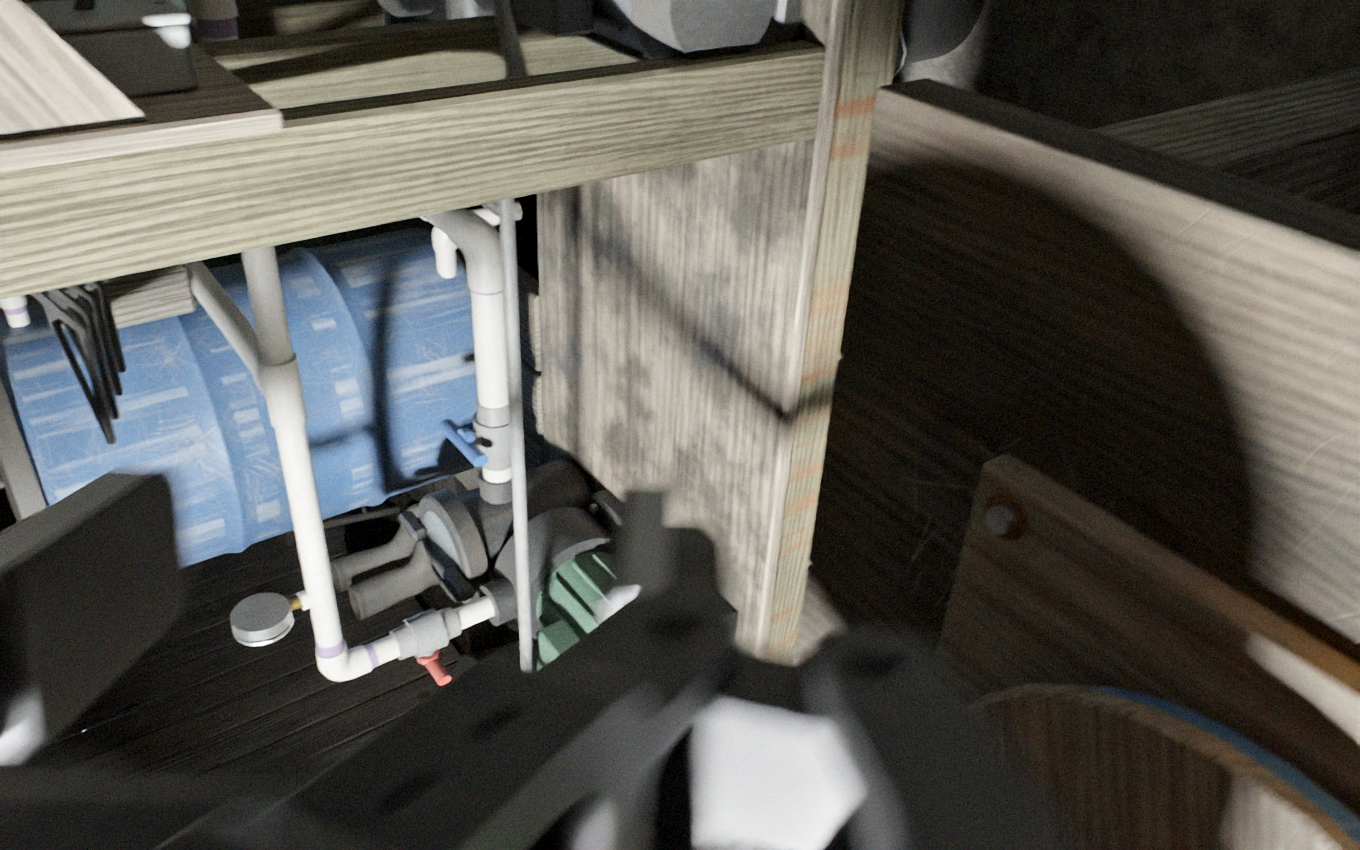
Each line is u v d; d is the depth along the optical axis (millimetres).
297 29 2032
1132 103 1255
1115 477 464
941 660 95
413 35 972
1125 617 459
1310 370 382
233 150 715
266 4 2003
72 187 667
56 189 662
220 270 1718
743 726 95
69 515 123
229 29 958
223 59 884
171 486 142
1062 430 480
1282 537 410
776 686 99
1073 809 465
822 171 1068
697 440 1393
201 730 3719
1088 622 477
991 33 1384
